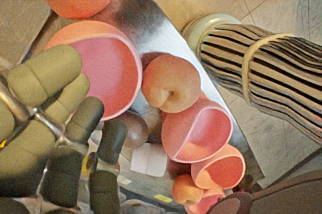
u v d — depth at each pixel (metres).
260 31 0.519
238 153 0.292
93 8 0.135
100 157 0.075
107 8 0.179
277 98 0.401
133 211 0.524
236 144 0.359
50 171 0.053
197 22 0.801
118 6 0.181
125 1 0.179
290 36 0.414
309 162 2.460
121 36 0.147
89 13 0.140
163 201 0.441
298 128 0.358
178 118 0.213
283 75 0.354
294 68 0.328
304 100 0.305
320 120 0.275
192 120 0.201
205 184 0.341
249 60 0.462
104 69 0.210
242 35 0.567
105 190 0.064
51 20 0.170
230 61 0.589
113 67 0.211
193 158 0.276
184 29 0.927
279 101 0.399
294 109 0.350
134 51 0.160
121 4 0.180
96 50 0.196
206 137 0.297
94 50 0.195
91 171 0.070
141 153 0.258
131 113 0.230
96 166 0.070
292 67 0.333
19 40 0.169
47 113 0.052
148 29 0.202
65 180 0.053
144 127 0.231
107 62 0.206
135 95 0.185
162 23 0.201
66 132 0.067
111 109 0.210
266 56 0.400
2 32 0.160
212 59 0.673
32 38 0.165
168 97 0.186
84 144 0.074
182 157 0.273
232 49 0.558
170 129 0.217
